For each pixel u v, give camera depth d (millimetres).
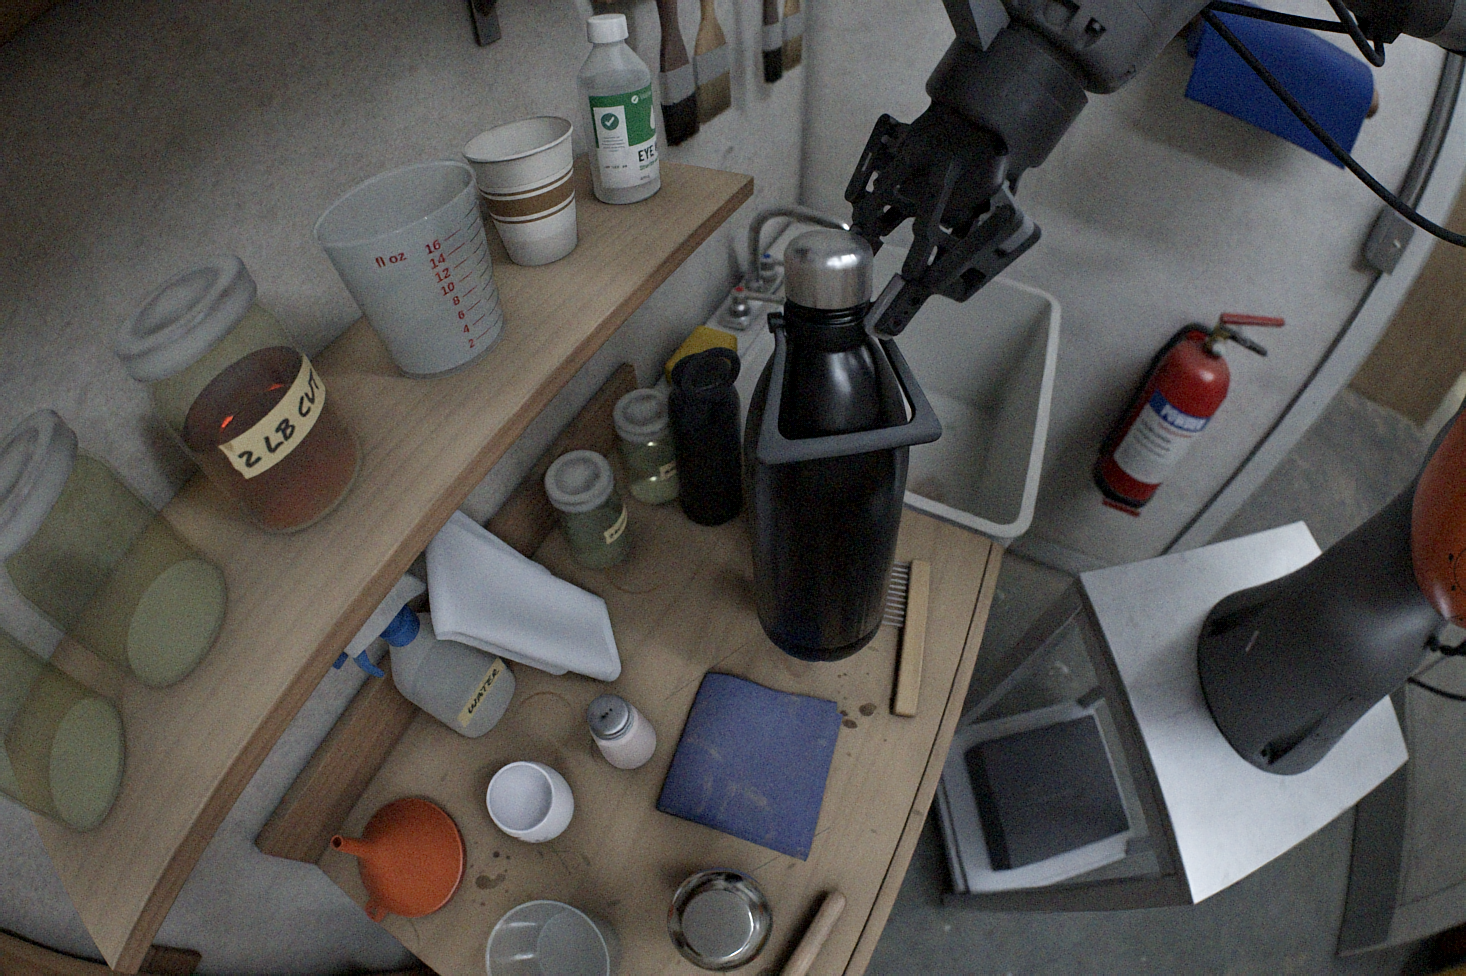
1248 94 556
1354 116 471
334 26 282
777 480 372
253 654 231
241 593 252
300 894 468
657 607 659
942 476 1149
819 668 609
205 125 238
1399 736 438
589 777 541
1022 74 227
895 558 689
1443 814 639
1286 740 447
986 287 1067
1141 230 894
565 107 509
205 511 285
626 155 440
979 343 1156
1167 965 911
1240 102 571
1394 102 469
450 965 418
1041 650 741
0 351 165
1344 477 1769
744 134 863
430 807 502
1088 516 1433
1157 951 940
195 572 259
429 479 296
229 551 268
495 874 477
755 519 420
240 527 278
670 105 554
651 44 579
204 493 294
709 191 485
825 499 364
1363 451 1850
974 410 1259
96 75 162
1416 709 928
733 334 891
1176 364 914
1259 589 529
